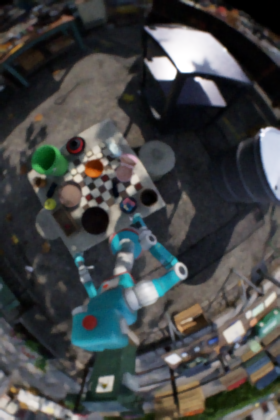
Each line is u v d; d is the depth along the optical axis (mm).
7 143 1559
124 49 976
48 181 936
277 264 1551
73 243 1027
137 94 1257
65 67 1150
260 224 1465
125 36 833
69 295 2025
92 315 406
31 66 946
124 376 1246
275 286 903
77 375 2170
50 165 901
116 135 815
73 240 1021
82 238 1010
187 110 1100
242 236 1548
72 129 1463
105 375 1327
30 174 934
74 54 1044
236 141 1245
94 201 940
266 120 996
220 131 1251
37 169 755
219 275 1713
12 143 1556
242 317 1017
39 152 728
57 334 2064
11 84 1035
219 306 1830
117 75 1179
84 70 1170
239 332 1059
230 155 1000
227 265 1667
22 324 1716
